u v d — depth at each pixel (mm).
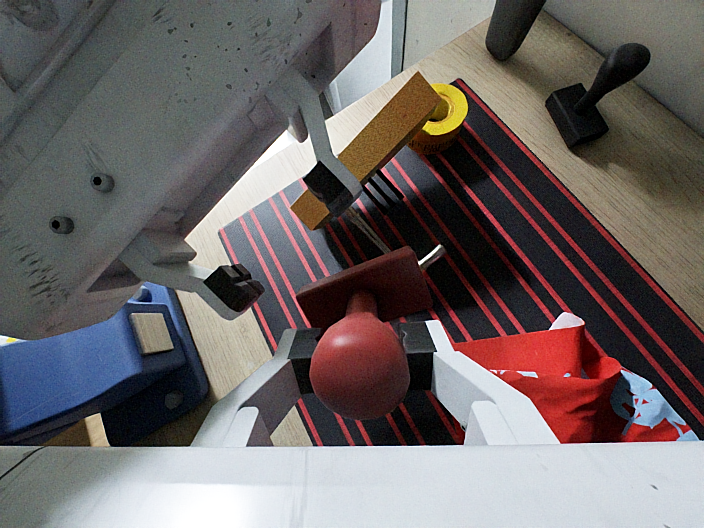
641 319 210
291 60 80
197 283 90
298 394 83
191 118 77
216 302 91
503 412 53
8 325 84
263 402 70
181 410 254
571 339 193
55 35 76
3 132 81
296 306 267
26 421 187
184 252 101
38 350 210
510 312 229
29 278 83
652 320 209
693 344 200
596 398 181
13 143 82
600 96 216
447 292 243
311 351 79
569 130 240
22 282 83
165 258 92
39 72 78
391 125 196
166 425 269
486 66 284
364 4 85
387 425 229
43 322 86
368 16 91
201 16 75
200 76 76
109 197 80
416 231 260
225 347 274
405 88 189
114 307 112
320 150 85
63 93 81
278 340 264
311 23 76
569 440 188
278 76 81
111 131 78
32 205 81
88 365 215
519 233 241
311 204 216
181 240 106
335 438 235
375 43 921
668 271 214
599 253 226
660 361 202
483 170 260
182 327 278
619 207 231
